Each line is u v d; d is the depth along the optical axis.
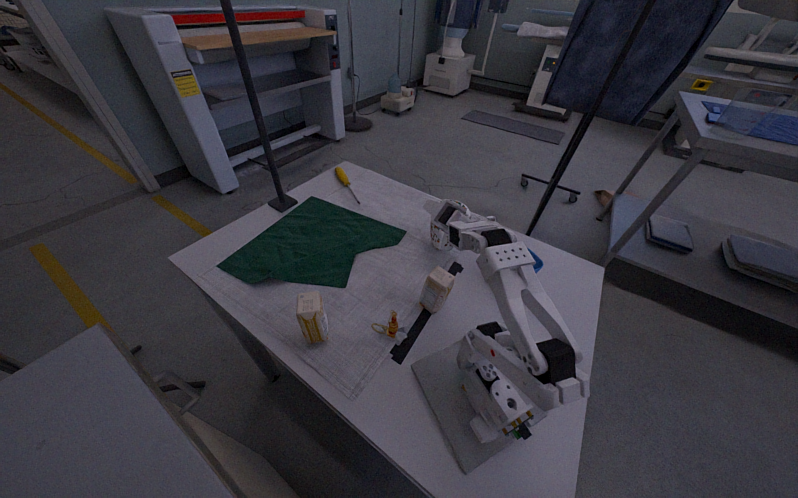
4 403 0.278
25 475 0.240
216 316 1.320
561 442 0.402
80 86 1.525
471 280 0.616
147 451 0.256
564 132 3.305
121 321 1.276
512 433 0.359
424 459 0.379
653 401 1.145
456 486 0.360
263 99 2.353
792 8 2.314
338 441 0.989
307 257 0.618
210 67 1.938
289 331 0.504
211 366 1.153
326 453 0.962
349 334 0.506
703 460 1.006
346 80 3.162
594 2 1.142
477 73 4.028
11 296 1.340
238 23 1.861
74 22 1.428
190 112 1.598
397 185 0.878
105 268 1.492
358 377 0.452
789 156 0.922
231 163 2.129
